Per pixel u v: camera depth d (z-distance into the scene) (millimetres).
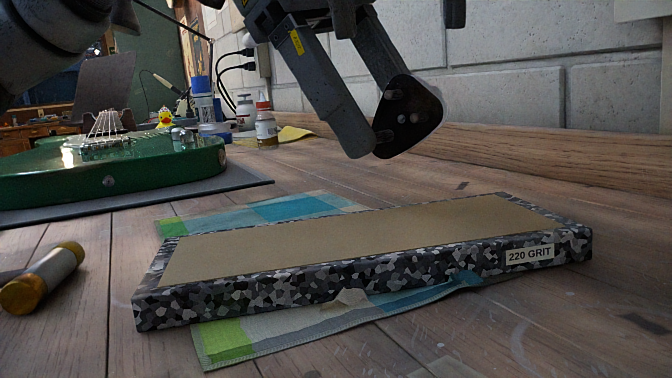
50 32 420
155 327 264
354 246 302
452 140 660
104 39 8000
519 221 319
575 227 299
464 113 676
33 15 412
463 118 680
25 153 763
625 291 262
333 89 340
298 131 1115
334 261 282
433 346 226
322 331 248
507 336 228
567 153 492
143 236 453
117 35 2960
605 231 351
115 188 637
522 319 242
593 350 211
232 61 1889
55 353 254
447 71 703
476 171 590
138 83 3044
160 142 765
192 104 2049
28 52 425
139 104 3065
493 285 283
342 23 293
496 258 289
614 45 460
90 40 446
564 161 497
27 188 603
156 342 255
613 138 443
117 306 304
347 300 269
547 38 528
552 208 416
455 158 661
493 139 587
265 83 1483
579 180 485
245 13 358
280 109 1437
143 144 758
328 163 751
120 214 550
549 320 239
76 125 2439
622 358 204
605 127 483
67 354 252
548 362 206
